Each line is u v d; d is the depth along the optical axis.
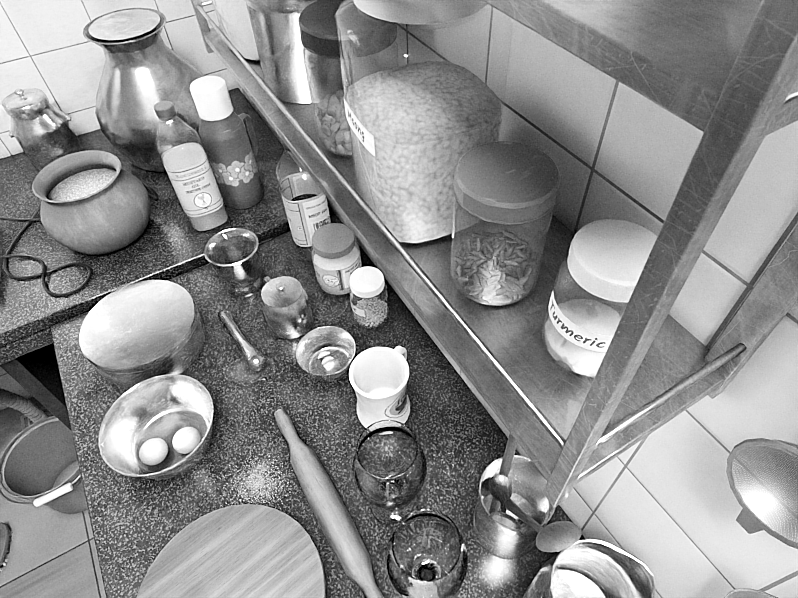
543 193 0.372
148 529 0.786
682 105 0.163
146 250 1.125
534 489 0.757
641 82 0.172
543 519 0.748
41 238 1.155
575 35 0.187
